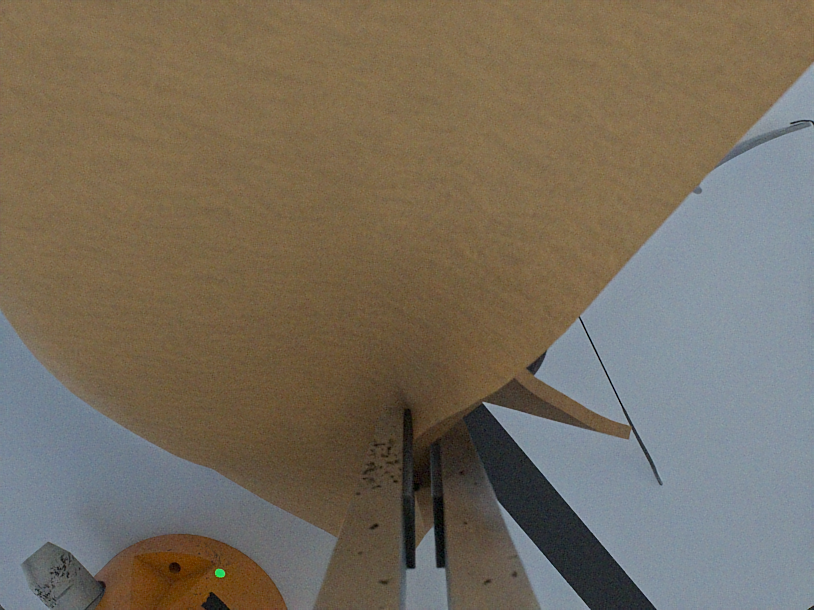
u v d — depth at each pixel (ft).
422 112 0.333
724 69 0.306
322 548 1.241
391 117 0.334
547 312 0.407
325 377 0.516
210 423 0.540
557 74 0.317
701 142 0.333
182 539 1.227
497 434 1.196
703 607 1.219
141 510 1.249
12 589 1.282
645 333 1.161
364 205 0.379
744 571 1.207
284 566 1.249
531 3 0.293
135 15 0.282
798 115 1.104
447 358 0.450
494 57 0.312
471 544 0.384
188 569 1.180
